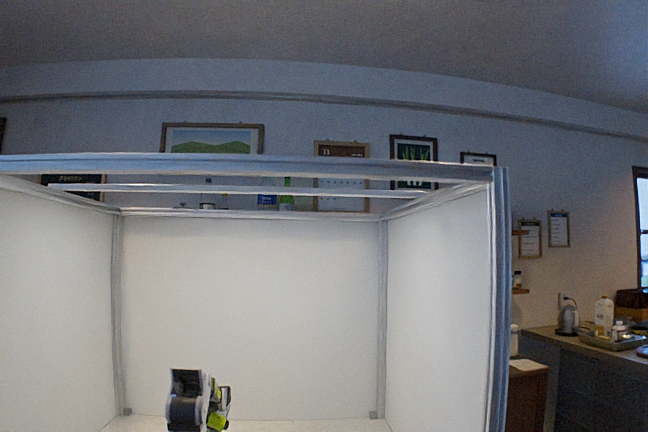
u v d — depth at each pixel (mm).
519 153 2327
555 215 2324
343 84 2053
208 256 1469
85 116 1922
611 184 2444
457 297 882
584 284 2329
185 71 1921
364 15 1586
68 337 1033
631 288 2382
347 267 1542
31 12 1319
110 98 1942
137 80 1874
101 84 1839
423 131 2230
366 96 2067
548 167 2357
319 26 1678
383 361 1498
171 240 1453
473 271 808
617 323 1653
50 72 1792
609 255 2387
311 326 1500
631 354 1438
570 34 1584
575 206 2368
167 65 1908
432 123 2245
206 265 1464
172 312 1427
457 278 888
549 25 1538
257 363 1456
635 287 2410
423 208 1108
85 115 1923
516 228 2274
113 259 1383
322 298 1517
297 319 1495
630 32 1475
